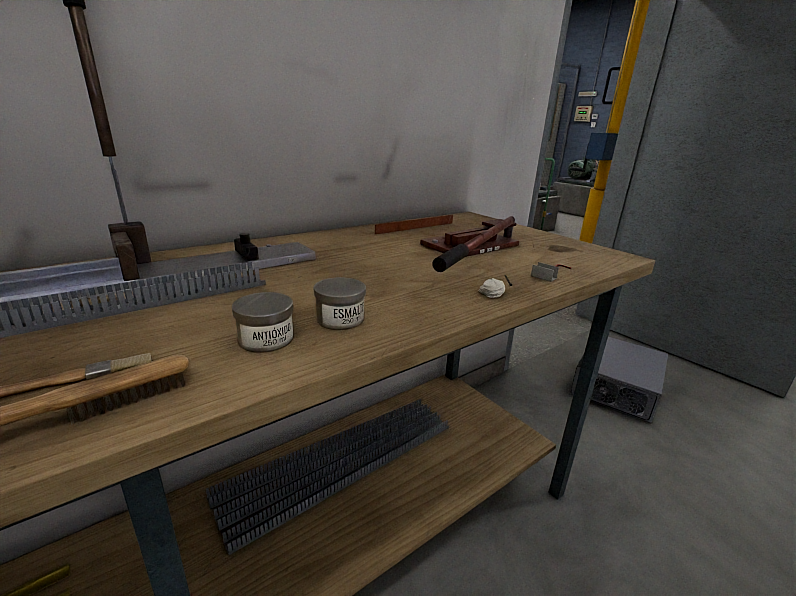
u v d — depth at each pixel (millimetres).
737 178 2045
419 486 1271
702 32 2026
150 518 517
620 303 2627
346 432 1433
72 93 815
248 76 992
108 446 418
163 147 937
